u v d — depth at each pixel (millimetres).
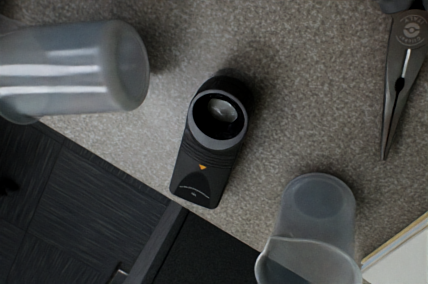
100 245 1898
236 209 398
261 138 351
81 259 1977
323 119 332
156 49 325
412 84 292
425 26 267
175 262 829
